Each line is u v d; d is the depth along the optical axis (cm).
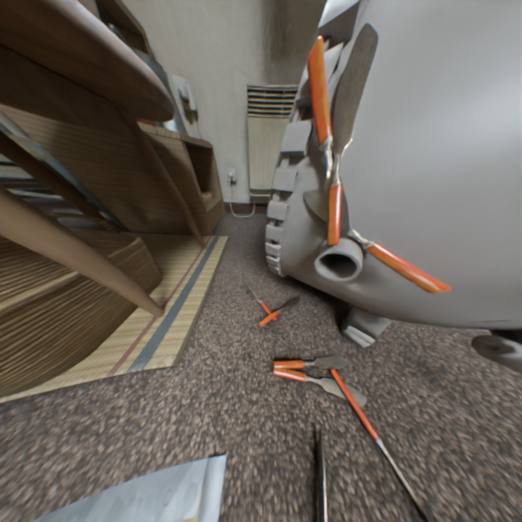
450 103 11.9
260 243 69.5
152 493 20.4
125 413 24.7
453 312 16.4
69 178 62.2
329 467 21.5
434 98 12.2
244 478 20.6
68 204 96.8
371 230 15.2
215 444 22.1
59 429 24.7
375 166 13.7
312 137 15.9
